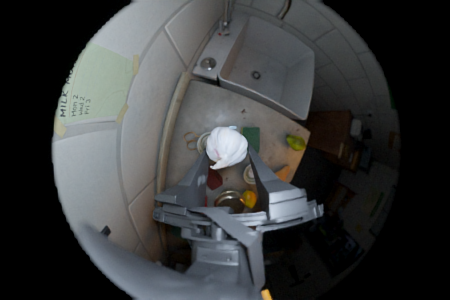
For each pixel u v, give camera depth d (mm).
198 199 105
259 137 358
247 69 622
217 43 313
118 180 145
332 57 269
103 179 98
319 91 731
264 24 300
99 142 84
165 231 485
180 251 574
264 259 769
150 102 202
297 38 302
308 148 1435
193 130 364
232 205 351
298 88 502
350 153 692
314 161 1516
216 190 430
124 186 167
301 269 1215
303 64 443
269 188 67
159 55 141
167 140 324
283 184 68
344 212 1207
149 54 113
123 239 123
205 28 218
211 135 115
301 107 468
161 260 449
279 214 55
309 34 230
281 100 681
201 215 83
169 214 85
